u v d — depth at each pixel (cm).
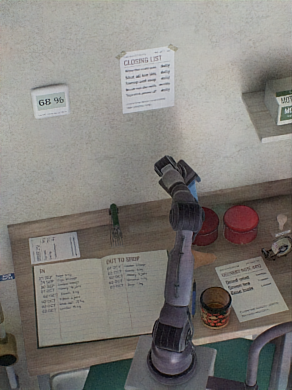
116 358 251.8
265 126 249.2
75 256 275.3
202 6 235.9
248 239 276.2
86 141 260.4
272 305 260.9
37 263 273.9
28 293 265.9
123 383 253.4
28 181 266.6
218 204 288.4
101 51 239.2
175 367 228.8
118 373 255.7
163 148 268.7
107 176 272.0
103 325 255.9
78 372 316.5
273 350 260.1
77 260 272.8
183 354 228.0
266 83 250.6
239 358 258.5
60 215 279.5
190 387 231.8
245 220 275.2
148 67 246.0
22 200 271.6
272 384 326.3
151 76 248.4
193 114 261.7
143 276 267.7
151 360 234.7
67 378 317.2
